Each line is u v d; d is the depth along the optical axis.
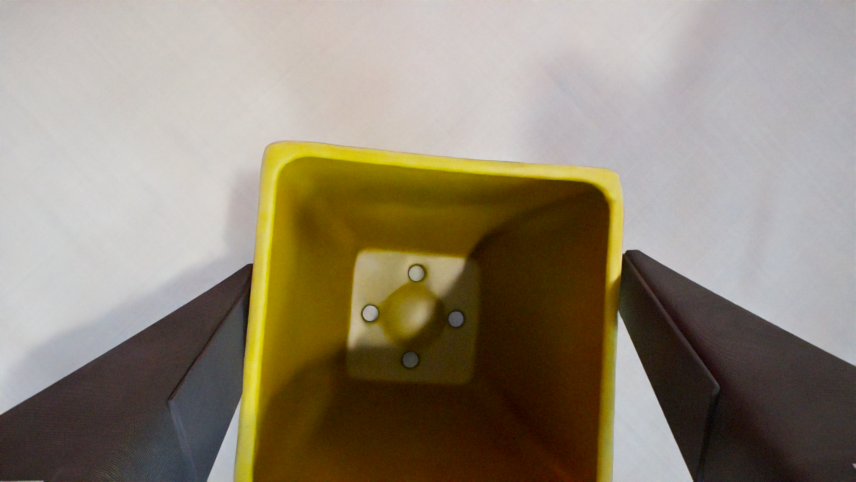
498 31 0.244
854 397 0.094
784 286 0.249
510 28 0.244
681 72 0.251
